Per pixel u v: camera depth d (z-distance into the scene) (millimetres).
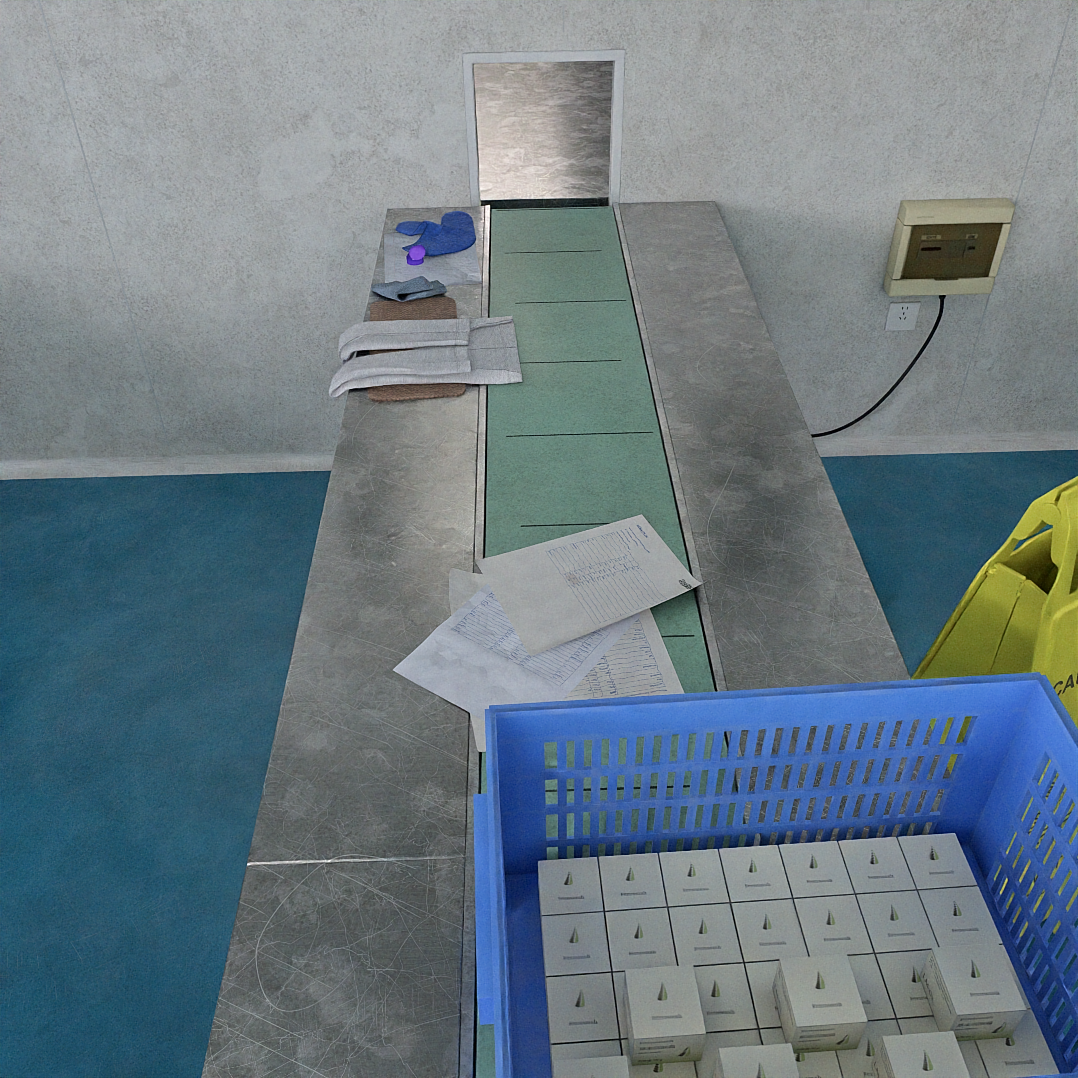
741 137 2510
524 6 2311
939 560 2707
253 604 2610
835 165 2560
